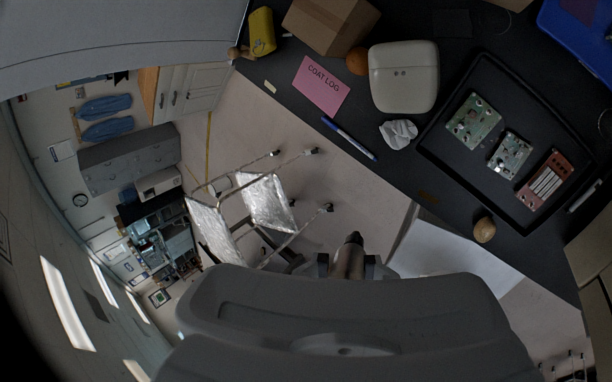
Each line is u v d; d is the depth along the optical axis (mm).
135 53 294
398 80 241
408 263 552
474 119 310
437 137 360
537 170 287
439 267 509
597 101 208
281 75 481
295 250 2224
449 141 352
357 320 90
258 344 59
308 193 1836
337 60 409
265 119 1835
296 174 1837
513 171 297
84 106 1454
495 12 262
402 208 1458
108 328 1014
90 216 1943
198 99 1819
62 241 1137
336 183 1661
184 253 4757
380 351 64
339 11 274
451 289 109
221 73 1772
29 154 754
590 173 221
